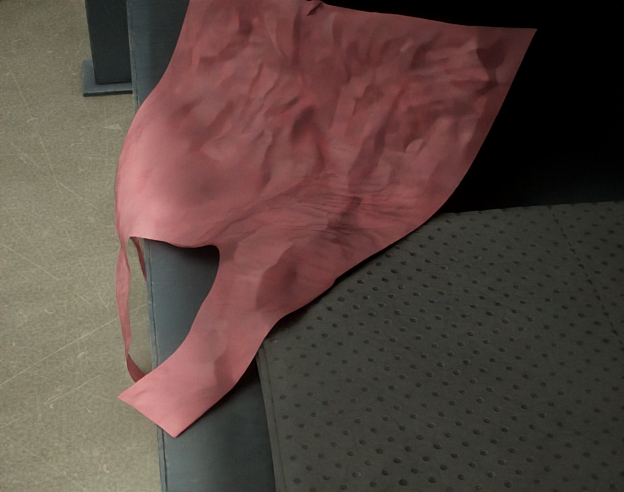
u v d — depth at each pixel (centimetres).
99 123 139.8
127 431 104.7
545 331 80.4
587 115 104.1
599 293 83.2
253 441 76.9
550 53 91.9
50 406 107.0
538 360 78.4
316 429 74.0
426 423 74.3
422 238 87.8
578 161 99.1
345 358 78.5
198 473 75.0
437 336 80.1
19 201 128.9
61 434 104.5
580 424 74.2
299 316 81.5
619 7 92.1
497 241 87.5
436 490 70.3
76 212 127.5
